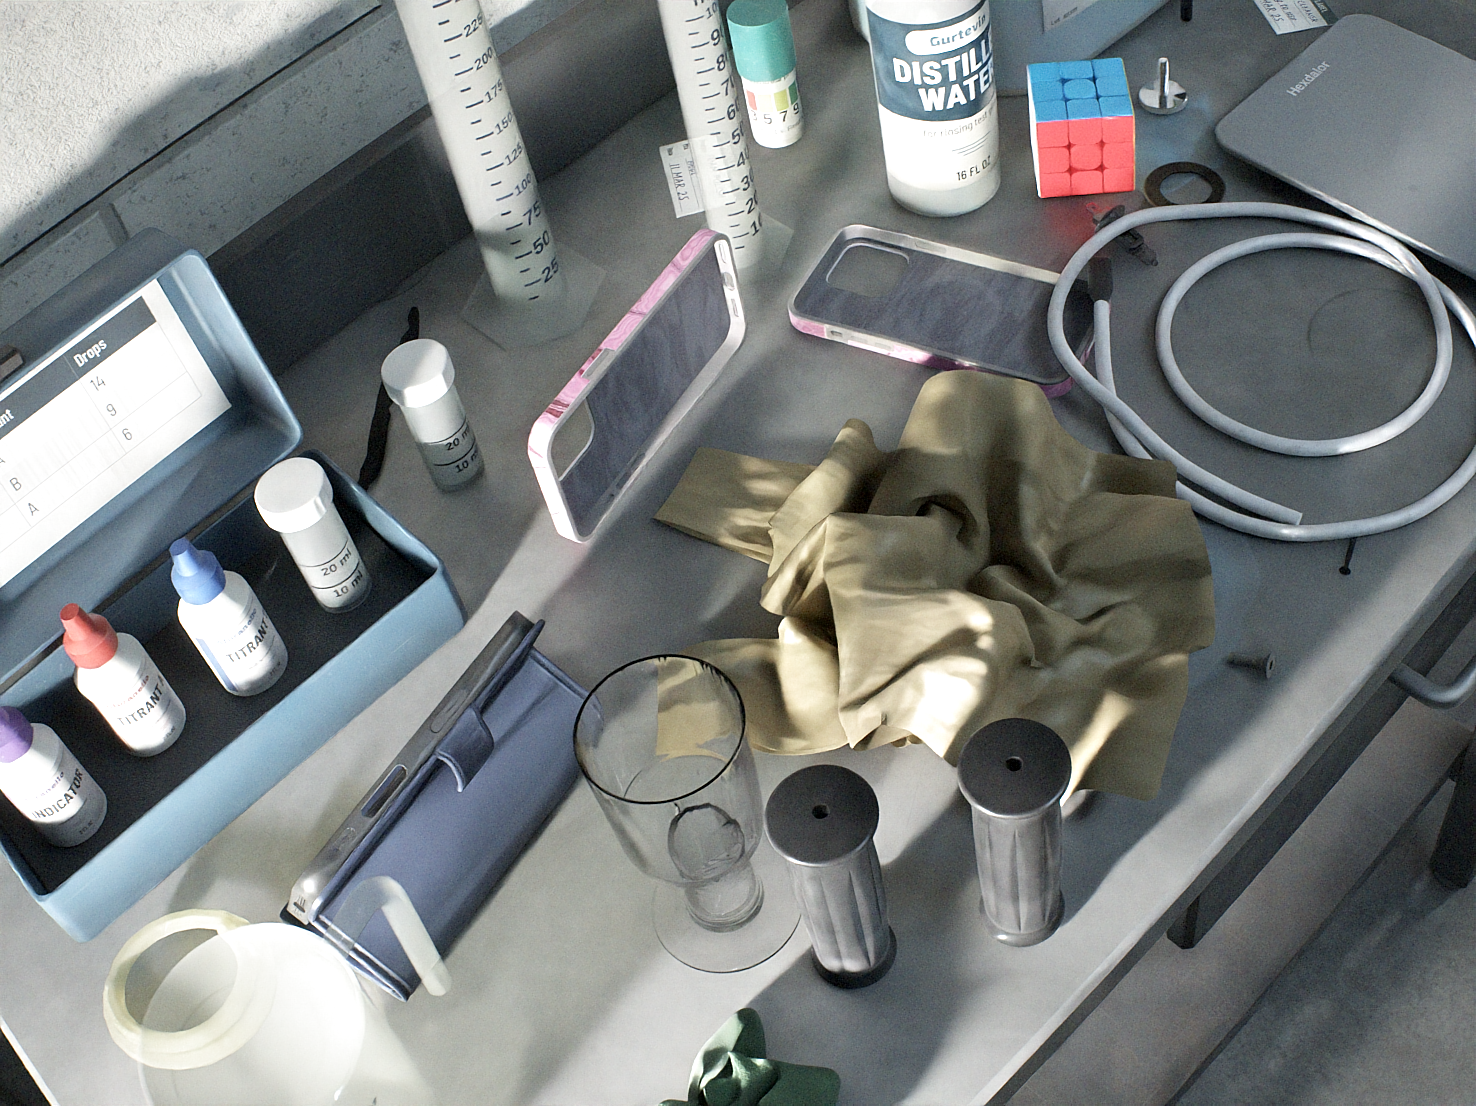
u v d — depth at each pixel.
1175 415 0.869
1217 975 1.386
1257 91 0.992
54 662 0.830
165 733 0.813
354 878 0.728
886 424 0.895
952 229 0.980
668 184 1.042
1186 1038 1.356
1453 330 0.877
